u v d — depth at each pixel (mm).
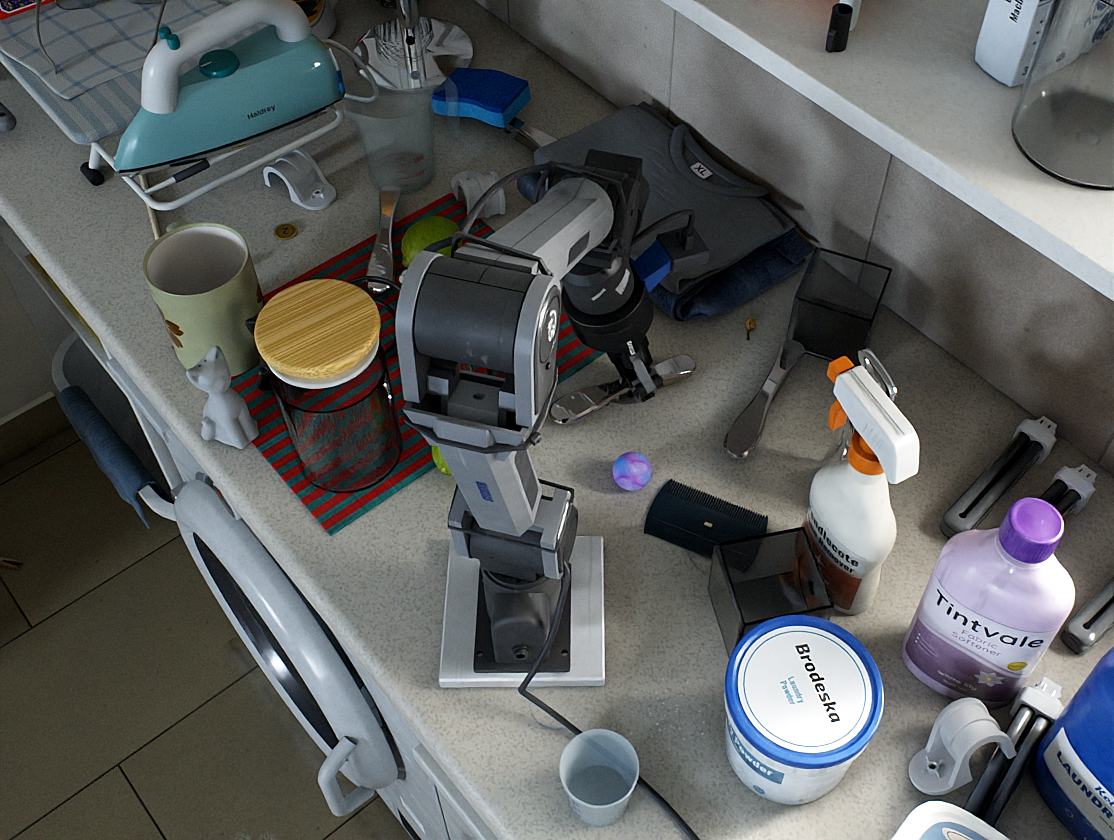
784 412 1198
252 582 1338
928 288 1221
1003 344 1179
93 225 1344
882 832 941
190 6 1468
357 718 1353
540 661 962
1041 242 747
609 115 1482
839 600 1044
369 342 1003
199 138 1288
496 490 791
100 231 1339
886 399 904
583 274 1004
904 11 881
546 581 965
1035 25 788
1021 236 757
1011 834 942
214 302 1130
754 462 1160
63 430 2261
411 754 1344
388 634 1039
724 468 1155
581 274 1004
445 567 1081
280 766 1872
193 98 1267
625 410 1196
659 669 1023
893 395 983
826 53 848
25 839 1795
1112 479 1155
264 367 1169
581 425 1183
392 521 1110
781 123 1265
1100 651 1042
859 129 820
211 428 1137
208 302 1126
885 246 1239
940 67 840
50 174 1395
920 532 1114
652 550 1096
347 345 998
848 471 954
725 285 1275
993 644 924
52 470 2209
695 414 1195
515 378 696
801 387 1219
